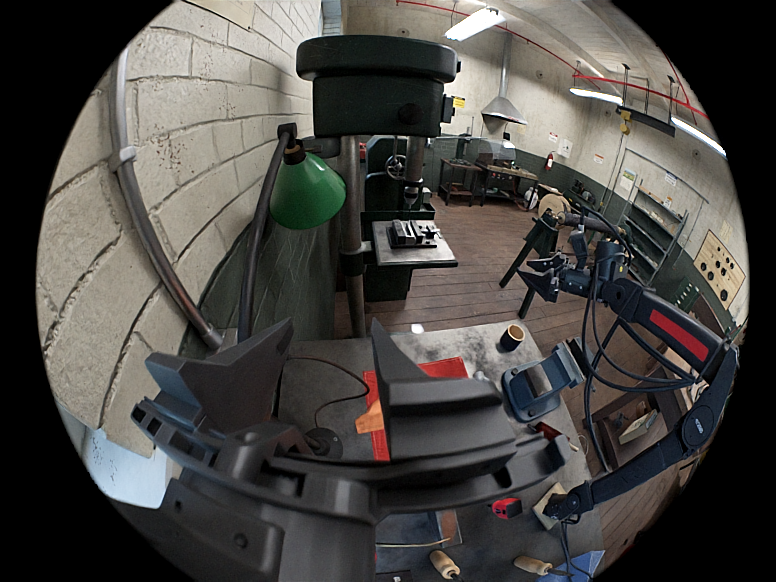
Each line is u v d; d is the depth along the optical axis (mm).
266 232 474
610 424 792
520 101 2805
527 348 542
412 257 779
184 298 172
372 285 1735
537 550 133
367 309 1804
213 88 164
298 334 706
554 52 1655
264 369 92
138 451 58
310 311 919
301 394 428
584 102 2539
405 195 740
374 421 395
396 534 219
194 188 198
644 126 1431
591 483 150
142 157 93
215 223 262
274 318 506
